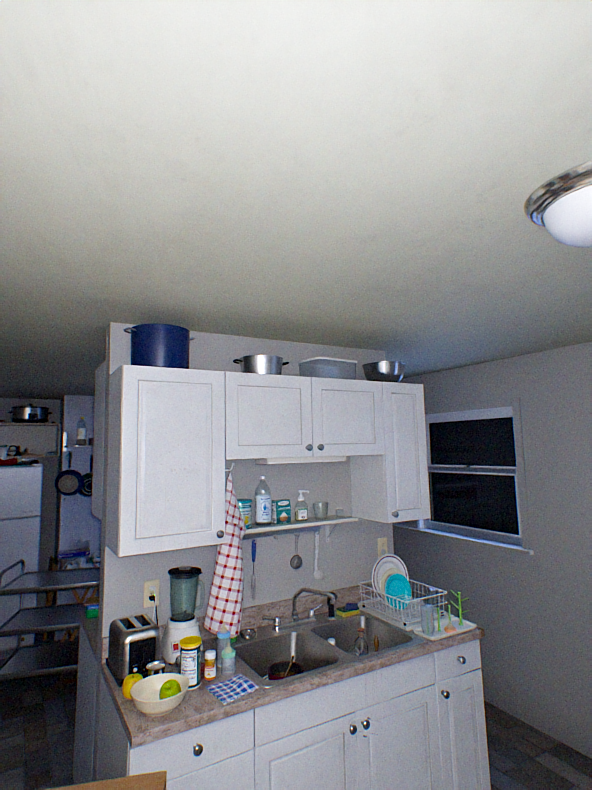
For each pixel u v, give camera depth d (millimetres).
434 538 3969
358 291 1903
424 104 880
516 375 3374
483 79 828
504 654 3394
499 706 3421
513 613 3342
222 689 1830
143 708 1649
